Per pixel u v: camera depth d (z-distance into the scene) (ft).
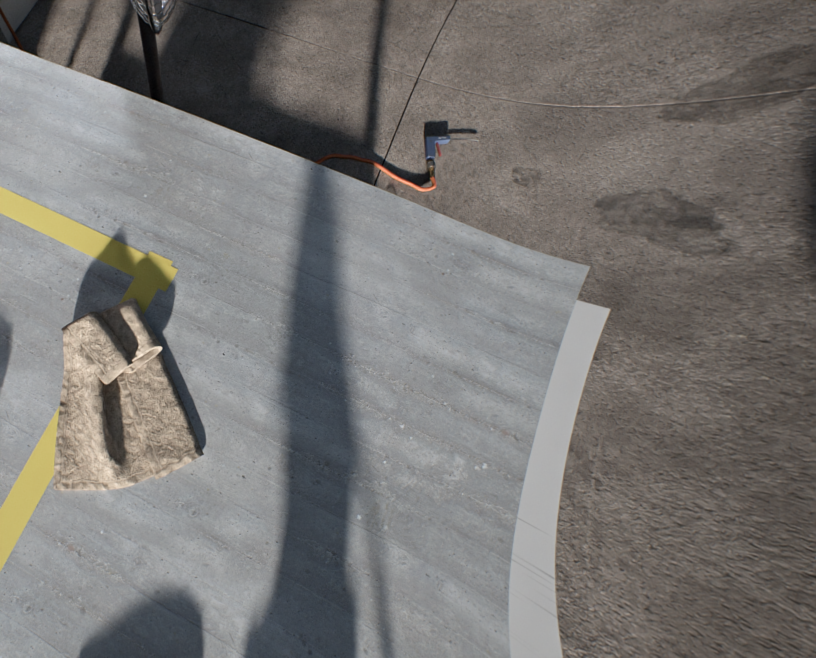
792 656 3.910
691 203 4.943
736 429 4.297
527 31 5.766
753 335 4.531
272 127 5.498
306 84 5.699
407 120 5.470
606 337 4.538
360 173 5.246
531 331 1.794
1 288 1.937
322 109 5.562
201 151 2.127
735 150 5.087
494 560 1.549
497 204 5.057
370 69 5.747
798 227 4.819
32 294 1.923
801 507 4.153
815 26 5.397
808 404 4.366
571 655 3.809
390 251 1.928
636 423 4.293
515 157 5.242
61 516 1.637
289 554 1.571
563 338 1.792
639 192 5.014
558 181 5.113
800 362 4.463
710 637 3.899
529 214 5.001
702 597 3.956
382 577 1.537
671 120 5.243
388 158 5.300
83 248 1.984
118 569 1.575
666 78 5.396
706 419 4.314
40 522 1.633
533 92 5.503
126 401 1.737
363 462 1.660
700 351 4.490
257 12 6.139
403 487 1.627
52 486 1.672
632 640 3.858
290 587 1.537
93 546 1.602
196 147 2.135
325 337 1.817
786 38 5.392
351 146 5.371
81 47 6.045
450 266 1.897
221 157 2.112
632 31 5.609
